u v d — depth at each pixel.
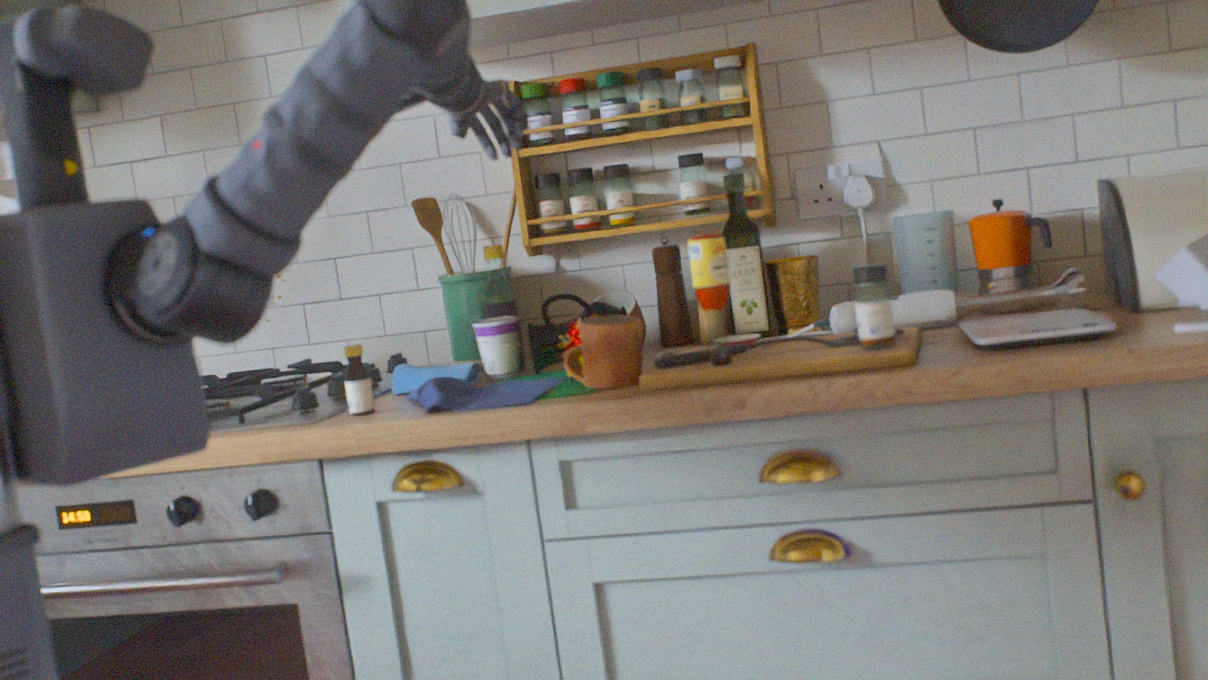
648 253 2.287
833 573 1.711
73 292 1.263
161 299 1.223
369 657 1.865
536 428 1.726
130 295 1.278
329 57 1.180
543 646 1.804
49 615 1.970
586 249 2.310
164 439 1.352
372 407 1.878
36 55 1.345
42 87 1.375
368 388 1.874
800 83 2.194
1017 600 1.663
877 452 1.678
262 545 1.876
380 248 2.395
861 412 1.669
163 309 1.224
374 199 2.386
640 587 1.771
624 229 2.219
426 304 2.389
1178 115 2.072
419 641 1.853
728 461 1.723
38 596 1.310
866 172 2.180
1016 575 1.659
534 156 2.289
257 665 2.464
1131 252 1.881
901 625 1.700
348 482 1.838
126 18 2.449
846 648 1.719
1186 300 1.631
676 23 2.227
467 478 1.798
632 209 2.212
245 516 1.877
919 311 1.976
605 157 2.282
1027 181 2.134
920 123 2.160
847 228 2.207
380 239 2.393
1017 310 2.056
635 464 1.751
